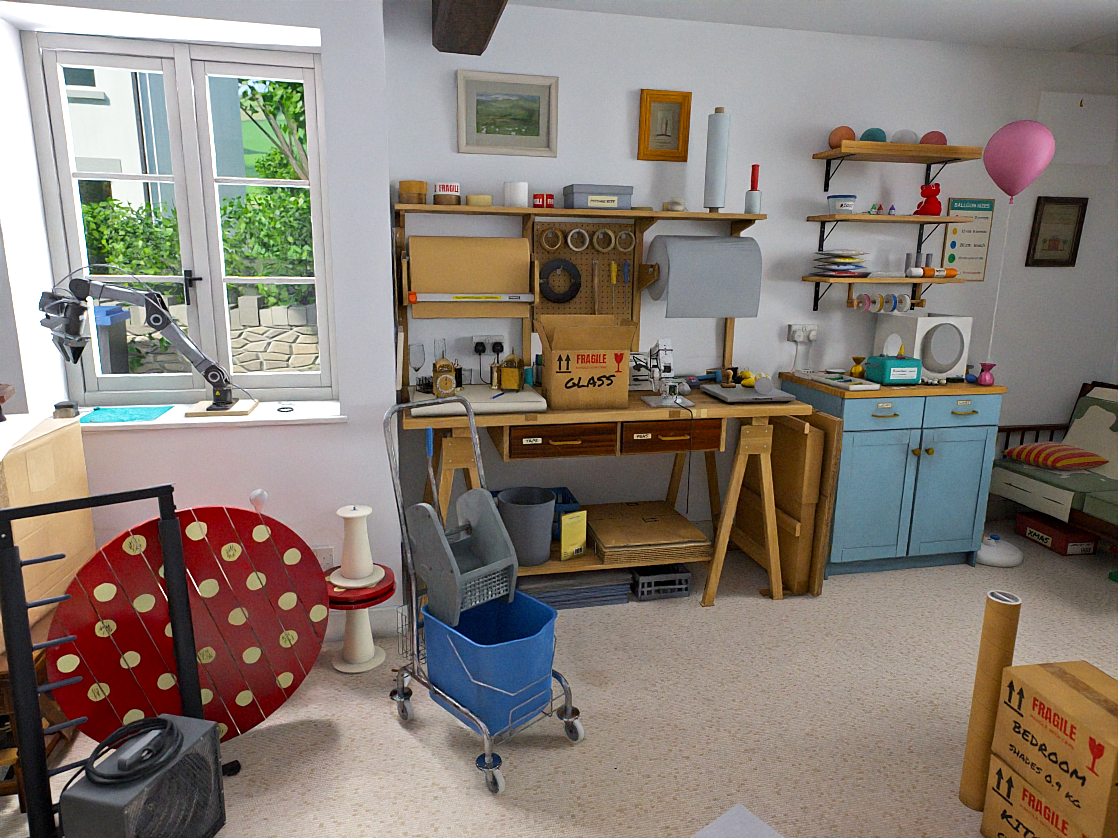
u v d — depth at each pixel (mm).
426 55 3029
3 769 1991
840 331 3719
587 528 3229
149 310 2500
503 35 3078
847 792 2026
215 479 2567
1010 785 1795
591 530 3184
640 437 2800
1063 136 3768
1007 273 3865
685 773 2088
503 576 2228
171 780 1678
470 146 3124
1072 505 3487
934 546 3430
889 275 3496
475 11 2524
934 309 3813
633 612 3027
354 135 2436
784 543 3241
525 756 2148
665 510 3409
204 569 2101
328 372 2880
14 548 1793
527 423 2688
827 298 3665
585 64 3175
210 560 2107
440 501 2733
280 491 2625
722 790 2024
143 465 2506
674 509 3427
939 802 1996
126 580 1991
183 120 2581
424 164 3114
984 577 3421
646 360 3139
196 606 2102
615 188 3102
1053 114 3729
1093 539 3687
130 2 2226
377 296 2559
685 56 3262
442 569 2113
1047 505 3618
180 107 2570
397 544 2763
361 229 2502
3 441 1996
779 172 3472
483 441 3425
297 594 2278
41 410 2478
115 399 2720
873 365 3295
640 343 3496
